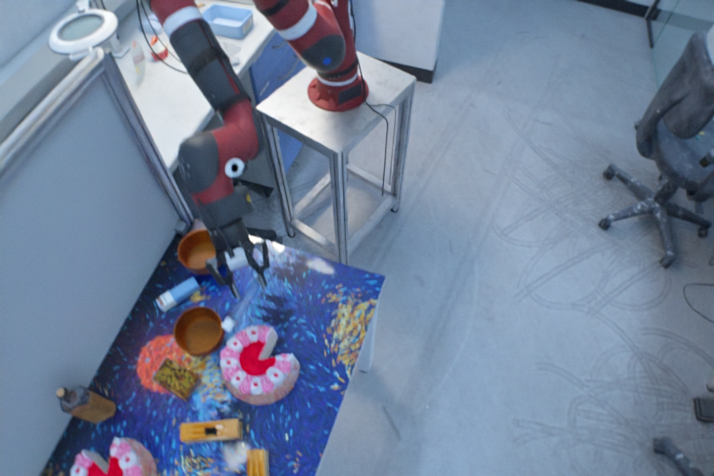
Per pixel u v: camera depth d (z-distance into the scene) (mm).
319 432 996
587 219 2222
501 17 3159
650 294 1997
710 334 1883
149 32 1596
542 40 3016
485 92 2713
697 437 1653
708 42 1956
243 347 1031
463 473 1630
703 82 1406
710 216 2227
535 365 1843
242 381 972
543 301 1994
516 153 2452
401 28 2493
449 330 1934
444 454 1670
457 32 3046
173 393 1026
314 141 1429
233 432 957
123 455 890
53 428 950
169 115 1362
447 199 2291
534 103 2666
